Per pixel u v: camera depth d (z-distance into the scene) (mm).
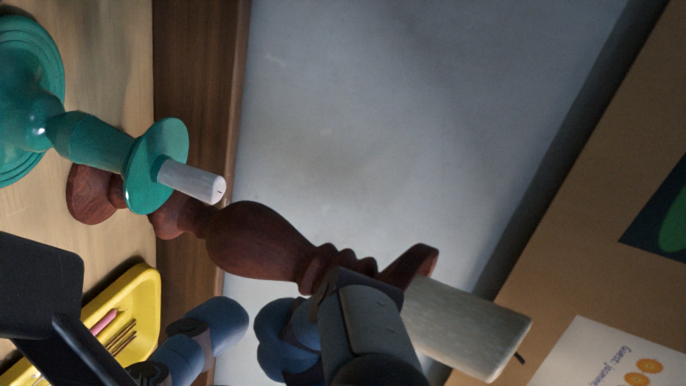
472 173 350
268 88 411
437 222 383
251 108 430
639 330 328
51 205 444
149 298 589
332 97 383
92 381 113
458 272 394
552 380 381
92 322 521
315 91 388
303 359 203
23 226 433
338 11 349
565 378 374
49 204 442
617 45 273
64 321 111
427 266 347
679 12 246
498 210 352
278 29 381
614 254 315
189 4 397
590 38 278
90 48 397
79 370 113
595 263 324
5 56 336
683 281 301
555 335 363
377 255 430
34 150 344
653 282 310
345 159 402
